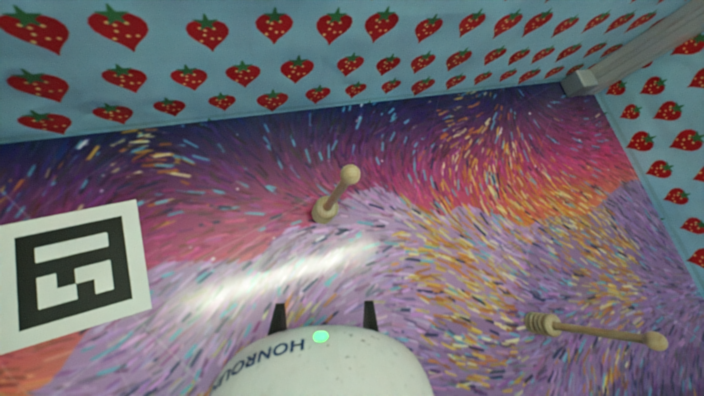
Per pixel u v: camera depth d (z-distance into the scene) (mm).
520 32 285
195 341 222
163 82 214
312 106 303
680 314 361
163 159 254
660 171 394
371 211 292
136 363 209
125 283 220
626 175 412
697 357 348
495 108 382
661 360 333
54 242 216
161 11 164
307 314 248
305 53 227
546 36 305
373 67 270
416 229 299
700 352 352
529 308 307
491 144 361
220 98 249
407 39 246
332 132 306
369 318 122
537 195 356
